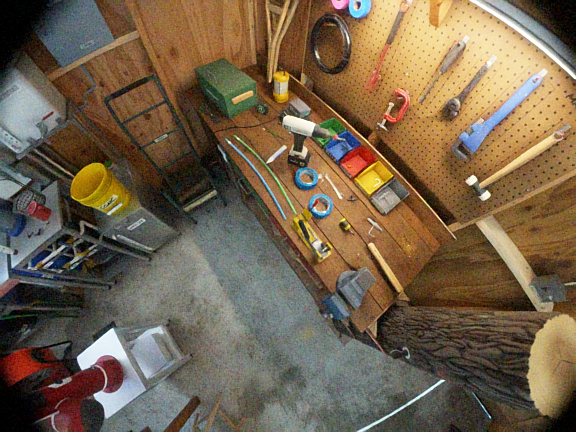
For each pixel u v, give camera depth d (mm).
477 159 560
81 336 1271
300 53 1066
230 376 1327
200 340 1405
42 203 790
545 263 536
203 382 1288
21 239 705
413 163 804
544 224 498
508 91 381
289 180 953
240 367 1360
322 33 767
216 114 1094
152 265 1581
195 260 1636
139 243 1329
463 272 942
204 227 1753
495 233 637
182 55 1060
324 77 934
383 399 1324
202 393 1256
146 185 1415
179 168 1847
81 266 1282
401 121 738
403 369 1421
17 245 689
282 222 870
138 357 1103
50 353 958
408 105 663
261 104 1056
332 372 1394
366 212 923
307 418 1248
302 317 1540
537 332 251
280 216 880
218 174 1972
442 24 414
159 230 1401
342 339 1478
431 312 613
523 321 302
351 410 1285
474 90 456
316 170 989
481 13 322
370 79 716
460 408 1284
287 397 1302
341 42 727
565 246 451
